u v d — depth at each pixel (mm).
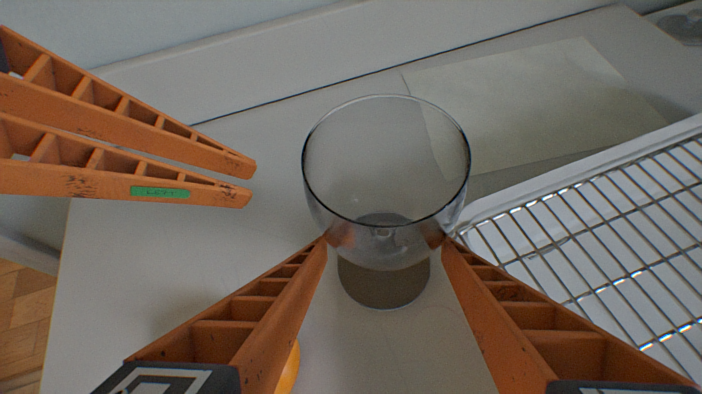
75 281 306
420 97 386
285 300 104
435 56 422
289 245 304
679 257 264
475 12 389
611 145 328
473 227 214
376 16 355
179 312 282
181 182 148
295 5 337
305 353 256
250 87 379
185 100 367
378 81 408
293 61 369
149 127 152
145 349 77
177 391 63
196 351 90
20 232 479
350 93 402
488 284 110
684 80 363
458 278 137
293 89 399
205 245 313
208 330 88
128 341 273
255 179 347
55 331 283
